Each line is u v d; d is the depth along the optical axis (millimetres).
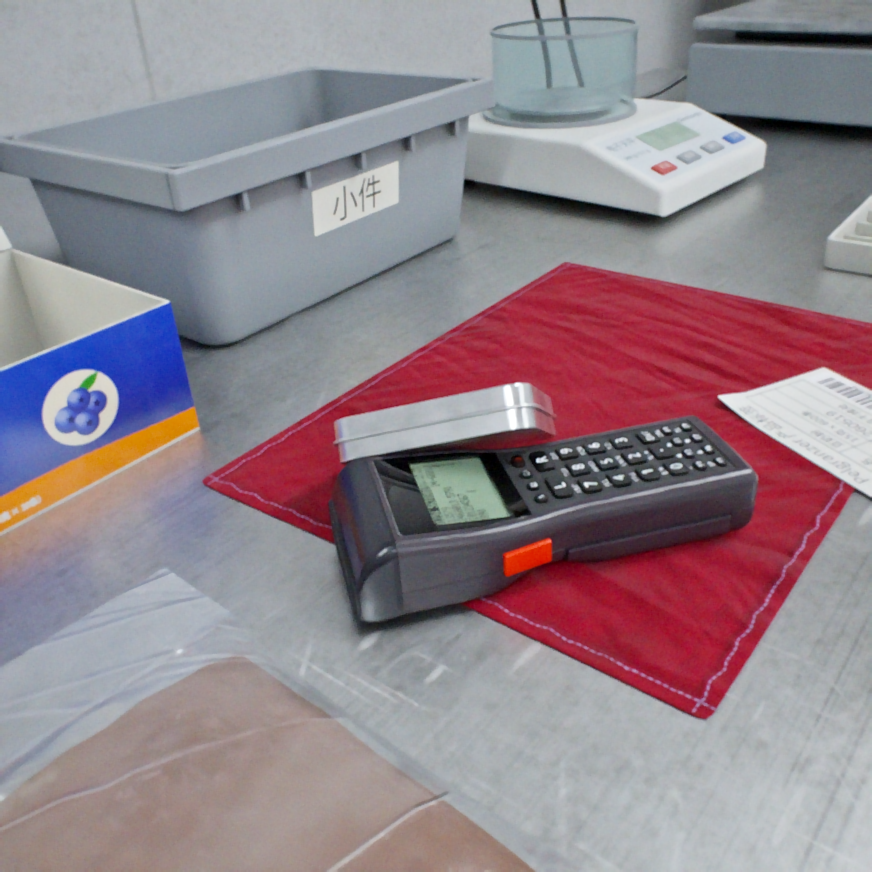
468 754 279
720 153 763
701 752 274
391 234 641
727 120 1019
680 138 769
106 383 416
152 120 653
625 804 260
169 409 449
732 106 981
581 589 340
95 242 571
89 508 410
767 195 763
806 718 283
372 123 571
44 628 341
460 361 518
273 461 434
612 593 337
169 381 444
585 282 612
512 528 325
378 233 629
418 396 483
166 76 764
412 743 284
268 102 732
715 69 976
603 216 740
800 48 913
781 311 552
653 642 314
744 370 487
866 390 459
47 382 392
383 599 320
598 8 1283
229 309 541
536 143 757
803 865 241
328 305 607
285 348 550
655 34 1443
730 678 298
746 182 801
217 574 363
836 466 401
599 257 656
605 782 267
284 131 751
